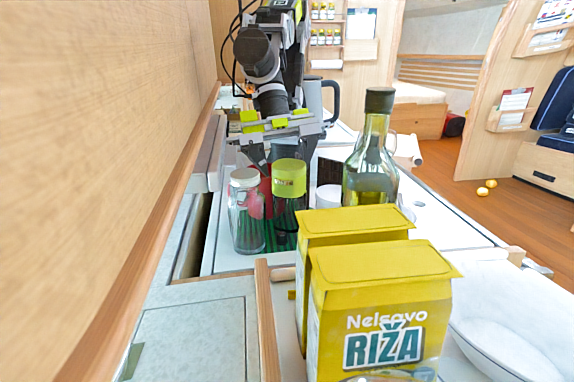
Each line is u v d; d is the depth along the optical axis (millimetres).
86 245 151
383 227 301
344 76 2371
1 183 110
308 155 576
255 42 491
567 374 356
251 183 477
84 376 145
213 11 986
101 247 165
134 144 221
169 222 259
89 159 159
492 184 2773
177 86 383
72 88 152
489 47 3696
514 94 2629
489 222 2300
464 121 4146
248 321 403
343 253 265
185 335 386
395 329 258
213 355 362
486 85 2581
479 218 2347
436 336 269
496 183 2775
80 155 151
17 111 120
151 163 256
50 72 139
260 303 384
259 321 361
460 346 347
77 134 151
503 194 2704
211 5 979
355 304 241
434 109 3939
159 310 421
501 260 526
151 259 213
